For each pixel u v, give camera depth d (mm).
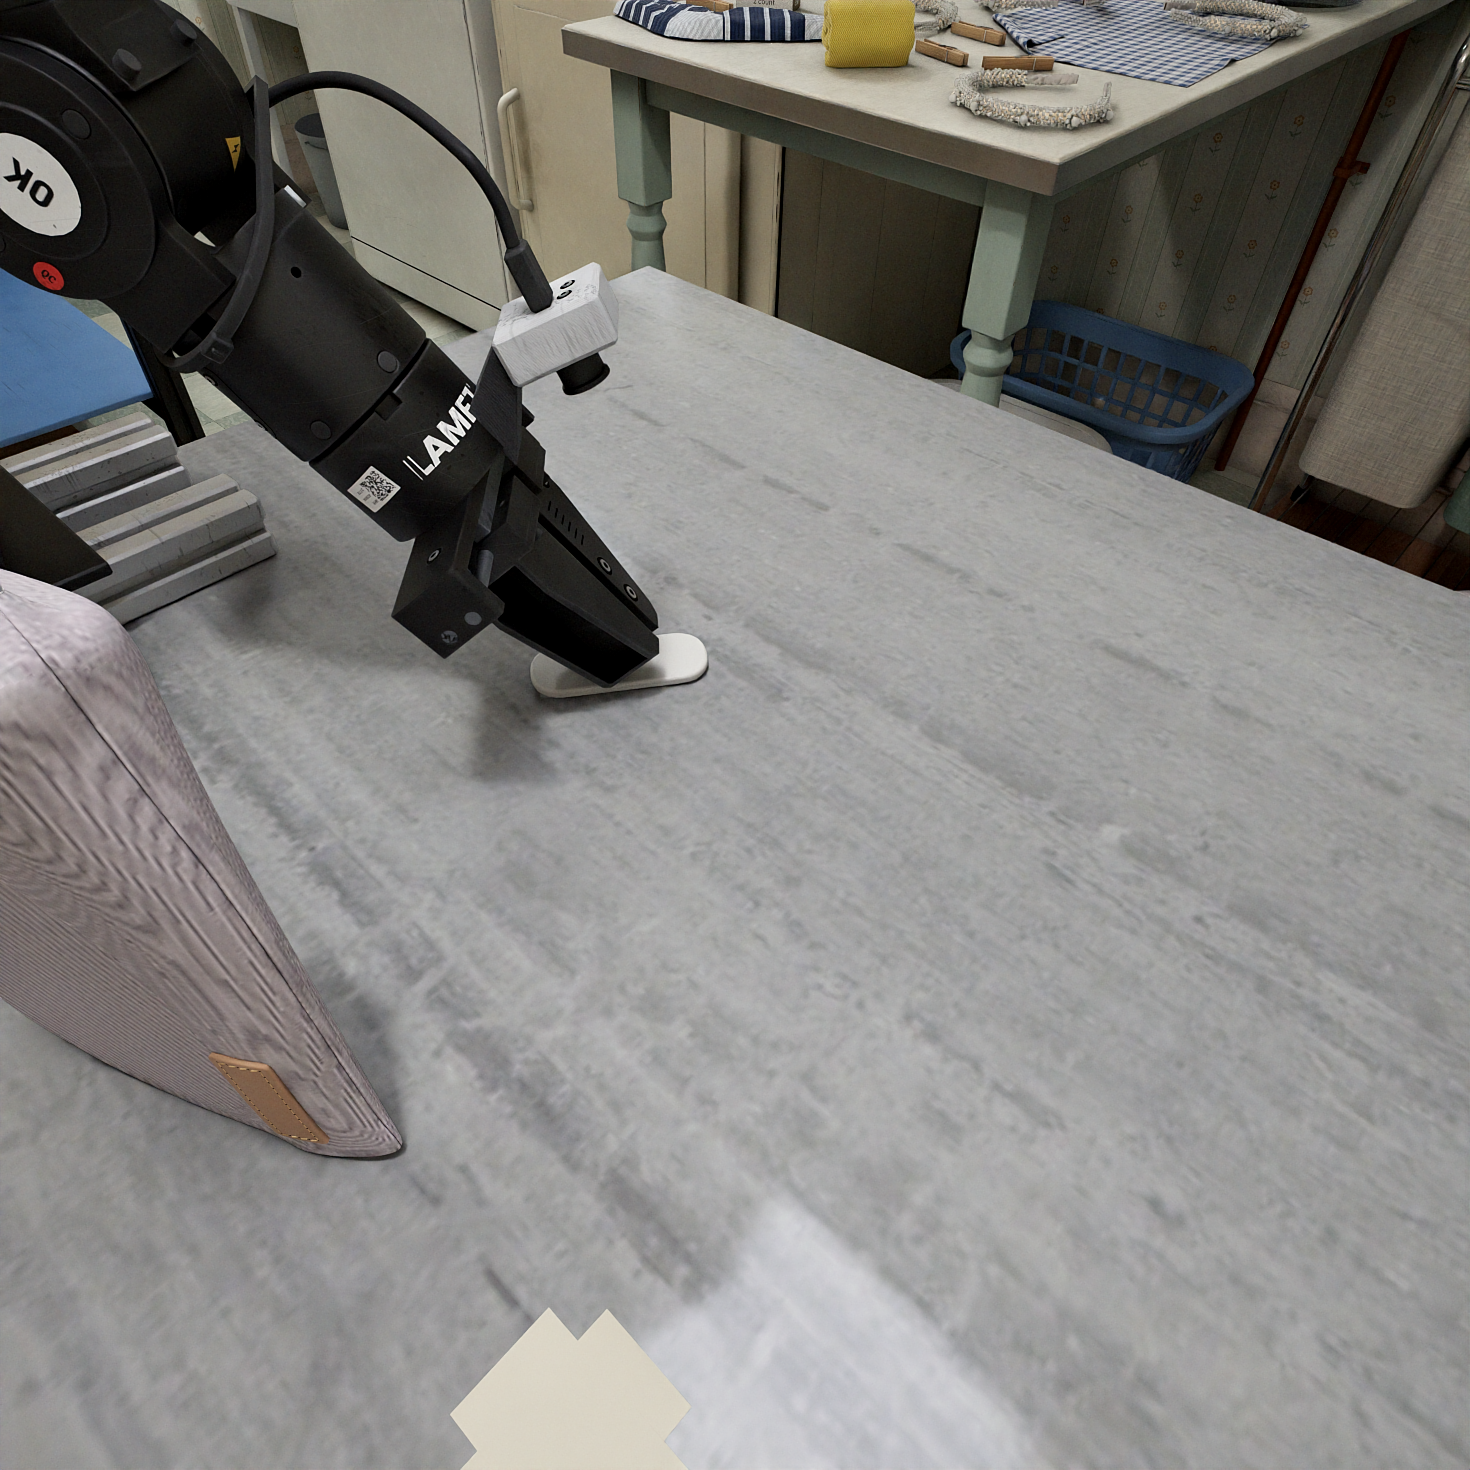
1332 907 337
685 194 1779
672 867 343
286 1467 227
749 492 505
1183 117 983
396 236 2524
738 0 1208
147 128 257
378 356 301
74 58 245
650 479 511
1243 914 335
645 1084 290
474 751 379
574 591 351
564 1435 232
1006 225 949
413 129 2250
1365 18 1226
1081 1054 299
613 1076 291
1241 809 366
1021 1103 288
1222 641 431
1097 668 418
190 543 427
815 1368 242
